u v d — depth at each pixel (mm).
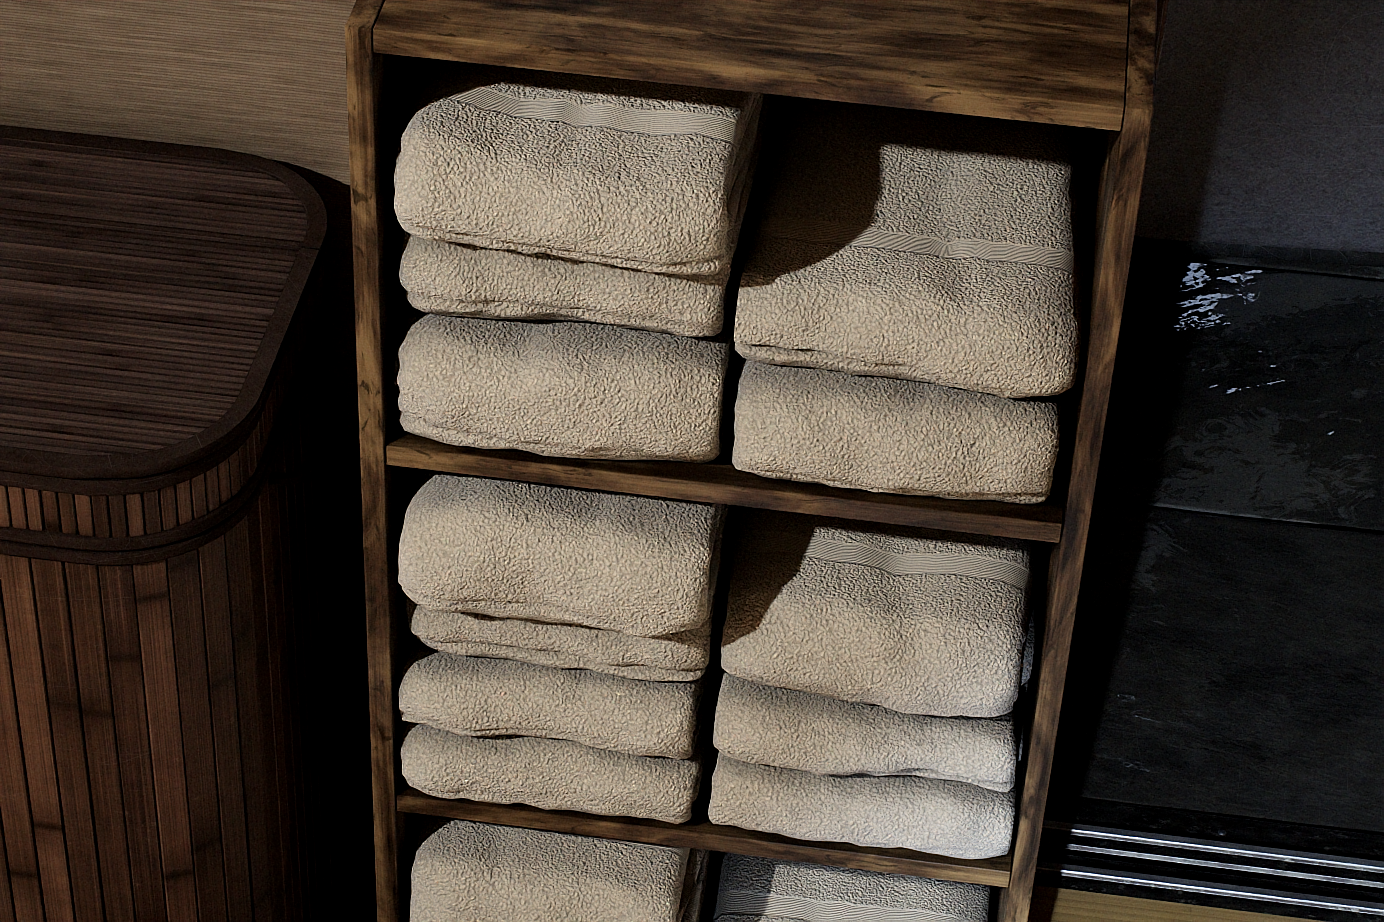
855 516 1822
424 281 1765
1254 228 2568
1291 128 2503
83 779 1931
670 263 1705
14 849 1980
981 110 1637
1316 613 2672
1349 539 2751
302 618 2049
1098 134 1937
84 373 1838
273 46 1999
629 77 1654
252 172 2015
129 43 2013
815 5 1695
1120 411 2887
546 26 1666
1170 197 2553
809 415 1775
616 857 2068
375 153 1708
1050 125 1891
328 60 2000
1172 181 2543
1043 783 1933
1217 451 2844
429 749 1987
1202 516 2768
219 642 1890
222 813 1974
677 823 1999
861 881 2170
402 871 2086
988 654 1890
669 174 1695
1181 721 2559
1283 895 2399
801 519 1964
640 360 1778
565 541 1846
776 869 2177
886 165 1847
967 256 1780
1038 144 1872
